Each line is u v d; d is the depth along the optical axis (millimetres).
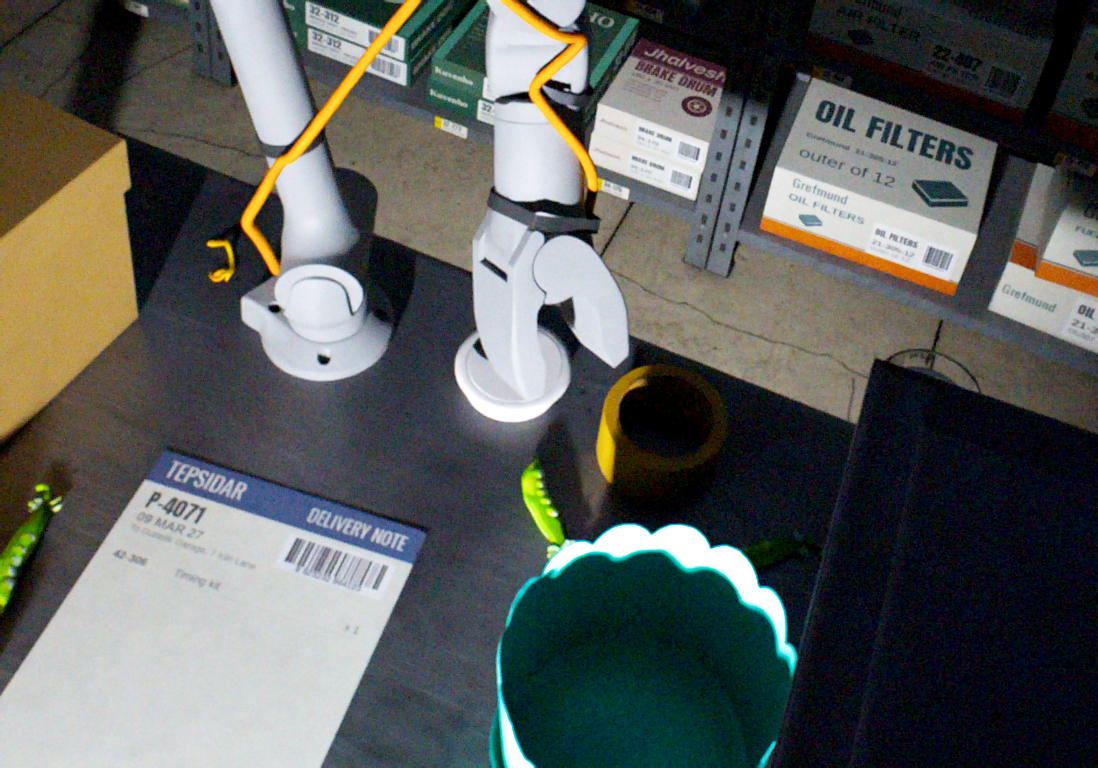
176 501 1034
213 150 2524
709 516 1102
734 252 2551
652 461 1077
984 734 750
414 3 924
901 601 803
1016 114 2142
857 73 2184
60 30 2696
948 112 2152
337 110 2658
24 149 1014
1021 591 821
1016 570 831
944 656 781
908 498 857
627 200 2606
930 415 913
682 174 2442
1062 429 923
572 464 1117
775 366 2364
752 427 1175
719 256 2475
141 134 2523
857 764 726
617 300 1022
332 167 1064
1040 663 788
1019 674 780
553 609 953
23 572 974
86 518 1013
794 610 1053
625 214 2583
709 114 2442
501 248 1009
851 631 786
